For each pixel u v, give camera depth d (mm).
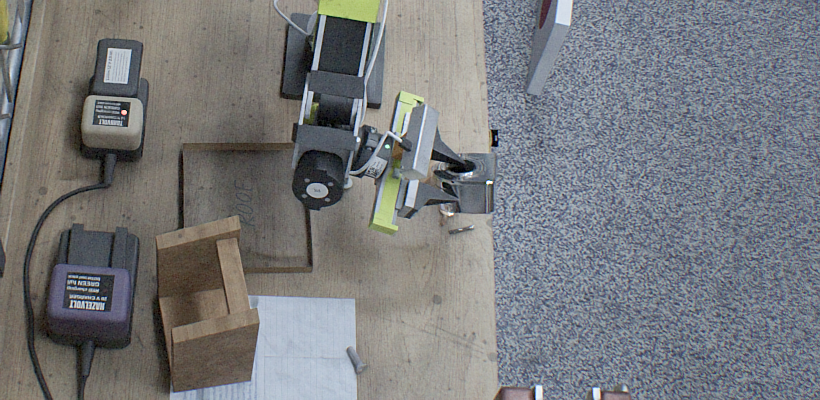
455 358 1710
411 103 1688
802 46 3113
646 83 3036
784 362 2673
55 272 1655
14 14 1600
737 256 2804
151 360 1694
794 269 2791
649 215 2851
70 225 1791
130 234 1749
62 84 1910
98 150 1820
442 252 1792
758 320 2724
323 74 1576
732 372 2659
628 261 2790
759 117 2998
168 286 1682
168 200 1818
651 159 2927
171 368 1639
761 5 3174
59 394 1664
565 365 2659
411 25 1990
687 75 3053
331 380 1688
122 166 1843
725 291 2758
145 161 1849
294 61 1928
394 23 1991
